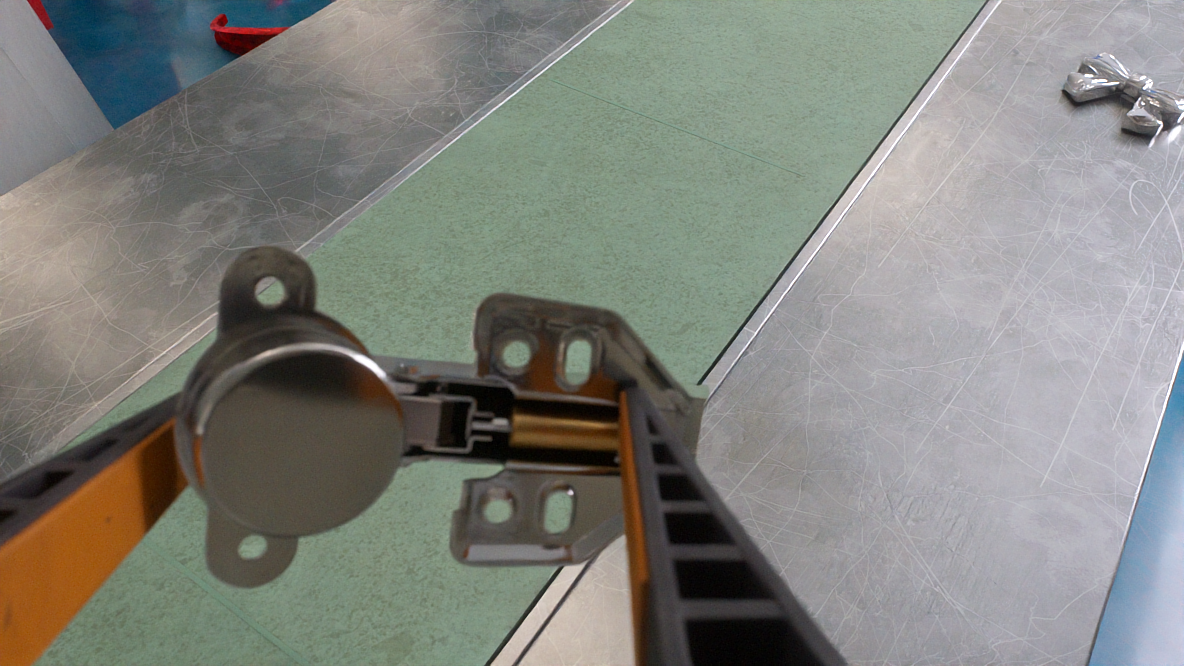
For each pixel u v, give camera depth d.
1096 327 0.601
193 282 0.632
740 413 0.554
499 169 0.712
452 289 0.624
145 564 0.486
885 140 0.738
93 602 0.471
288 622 0.464
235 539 0.159
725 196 0.689
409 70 0.812
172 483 0.150
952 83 0.795
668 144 0.734
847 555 0.490
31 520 0.114
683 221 0.670
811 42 0.837
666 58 0.820
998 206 0.684
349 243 0.655
